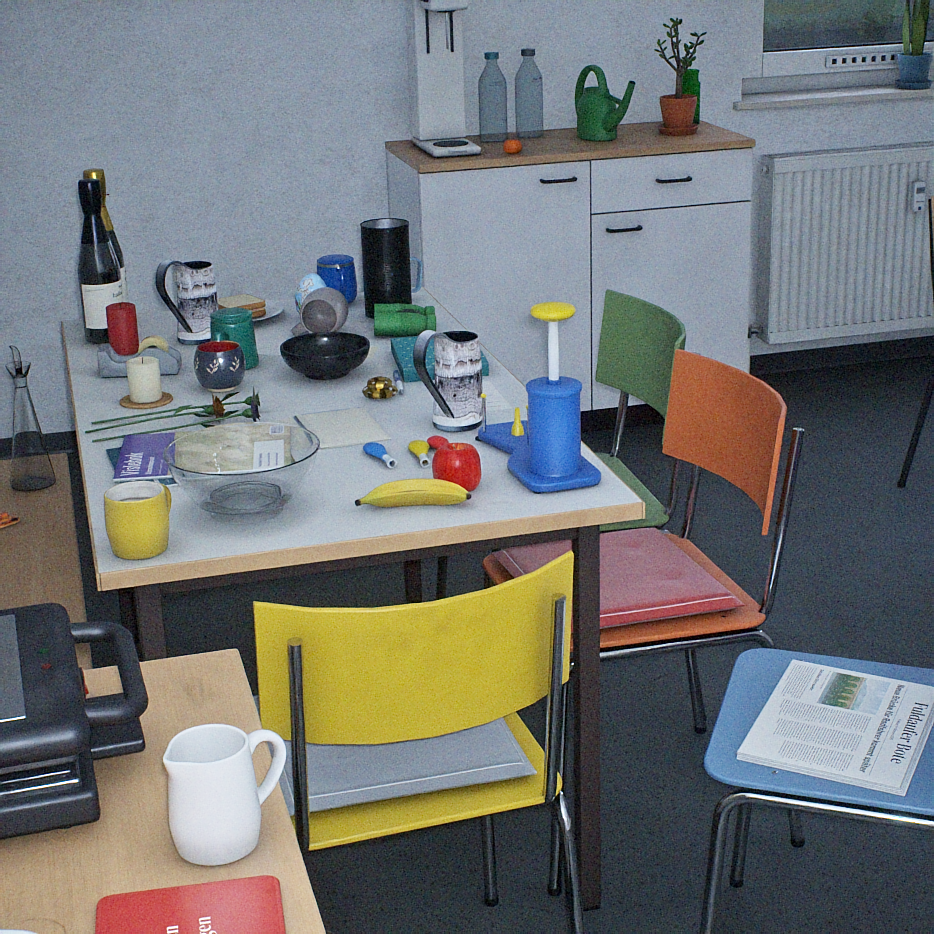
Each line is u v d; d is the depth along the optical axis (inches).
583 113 187.74
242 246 192.14
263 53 185.55
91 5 179.09
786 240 204.09
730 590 111.41
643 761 124.37
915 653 139.63
